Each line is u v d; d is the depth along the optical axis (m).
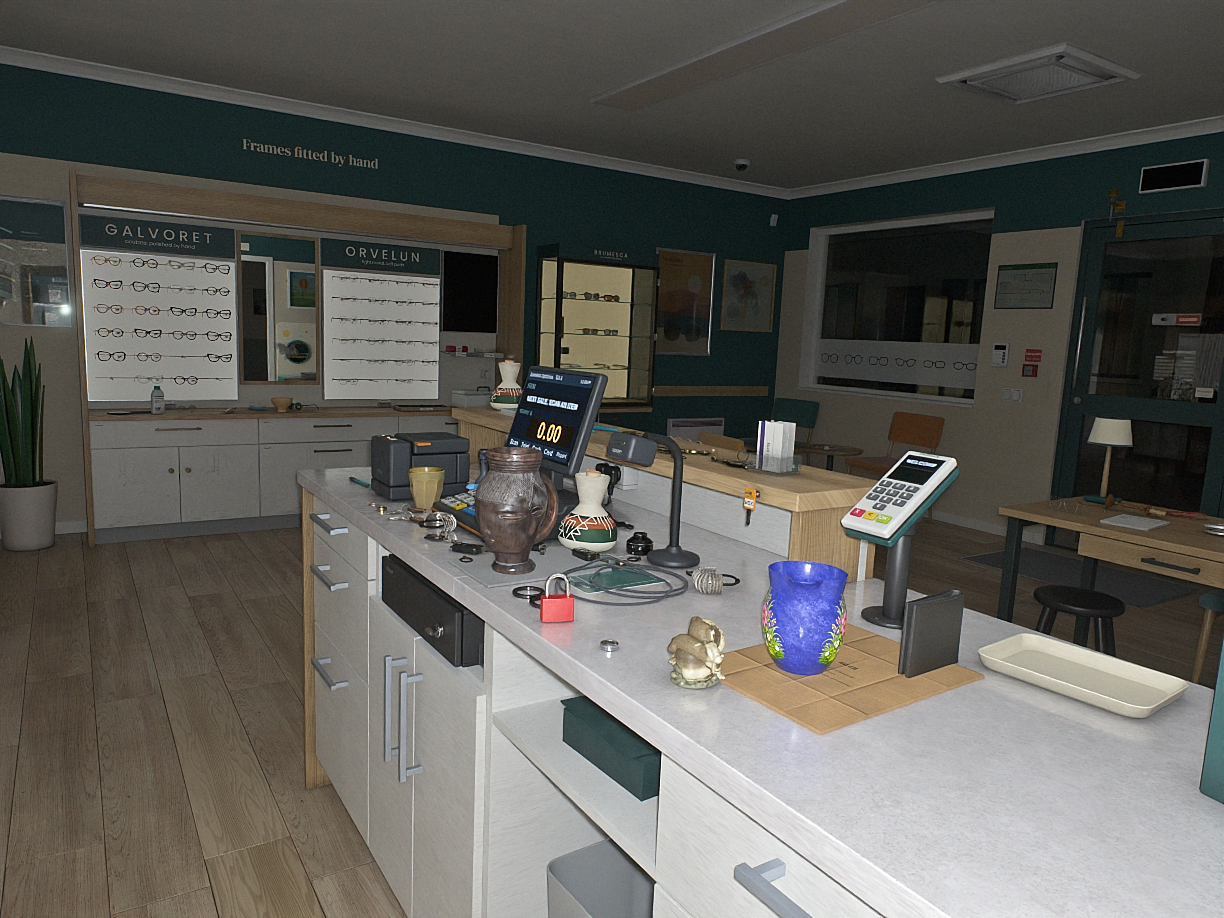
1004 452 6.049
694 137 5.813
